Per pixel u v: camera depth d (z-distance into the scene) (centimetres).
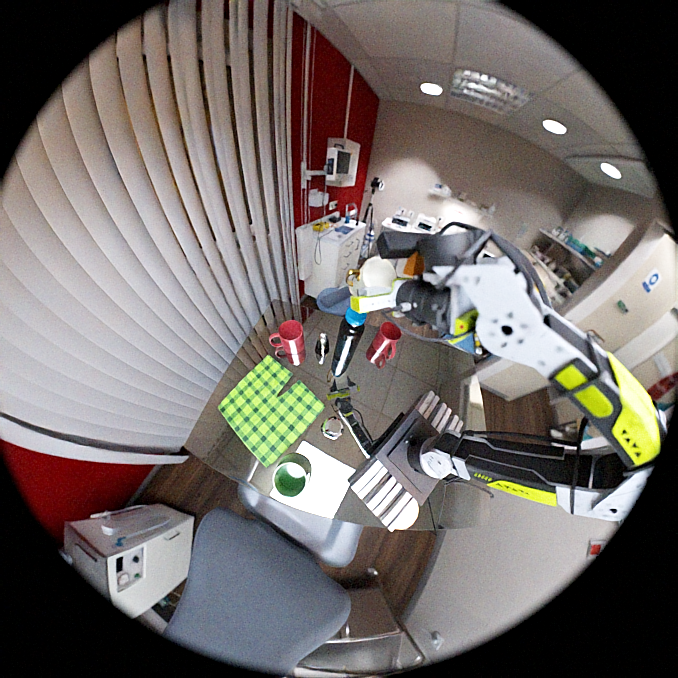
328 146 105.9
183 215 47.5
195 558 16.4
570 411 90.8
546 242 122.3
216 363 97.0
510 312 9.3
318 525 46.2
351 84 75.1
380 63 56.6
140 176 27.2
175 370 68.0
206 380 94.0
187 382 79.6
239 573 18.2
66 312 20.1
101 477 33.0
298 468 33.2
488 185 131.4
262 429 38.7
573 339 6.5
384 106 124.7
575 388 5.3
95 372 31.9
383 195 213.7
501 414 124.3
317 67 50.9
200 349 80.8
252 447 35.2
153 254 43.2
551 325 7.8
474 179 136.8
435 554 52.1
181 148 33.0
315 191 127.1
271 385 47.0
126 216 29.2
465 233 11.6
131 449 49.7
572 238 73.1
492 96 49.1
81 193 14.7
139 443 51.3
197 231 54.2
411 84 75.0
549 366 7.3
